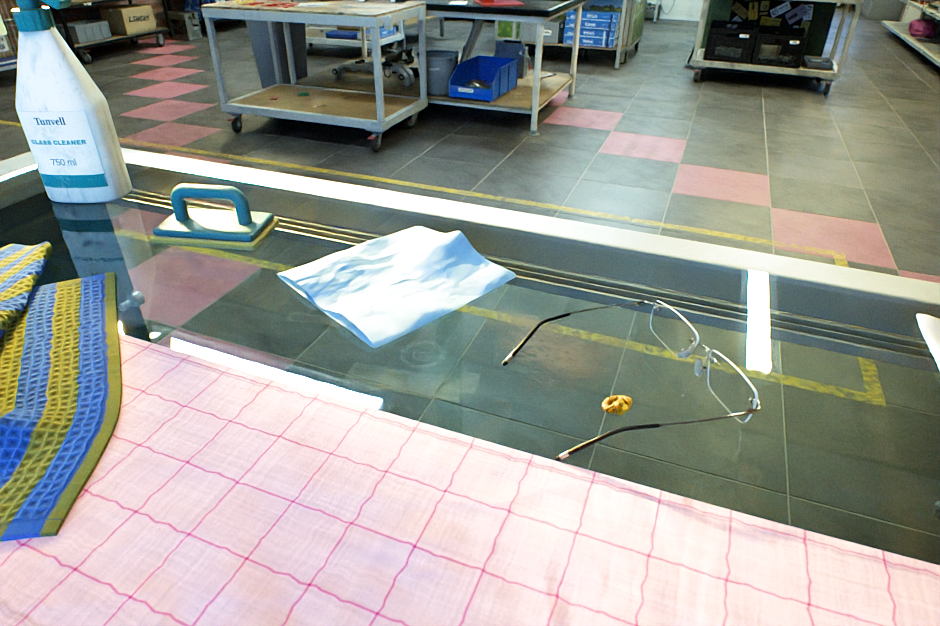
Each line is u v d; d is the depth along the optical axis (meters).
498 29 6.498
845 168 3.614
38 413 0.394
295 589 0.301
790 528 0.333
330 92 4.283
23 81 0.640
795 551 0.320
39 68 0.633
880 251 2.698
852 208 3.104
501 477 0.363
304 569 0.311
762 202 3.155
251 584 0.303
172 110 4.595
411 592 0.300
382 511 0.342
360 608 0.293
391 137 4.031
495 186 3.307
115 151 0.701
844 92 5.272
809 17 5.424
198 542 0.323
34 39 0.624
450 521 0.336
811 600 0.297
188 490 0.353
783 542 0.325
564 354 0.466
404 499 0.349
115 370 0.440
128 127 4.223
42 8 0.616
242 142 3.935
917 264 2.598
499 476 0.364
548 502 0.348
